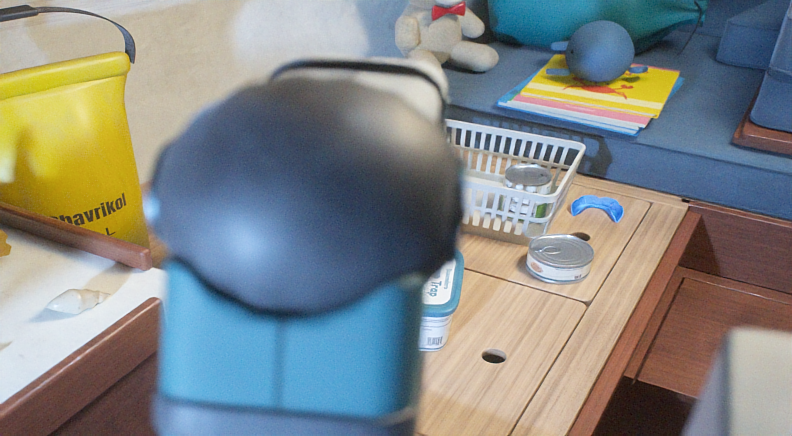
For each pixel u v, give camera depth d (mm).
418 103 303
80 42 1263
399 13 1641
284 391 256
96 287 835
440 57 1541
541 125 1397
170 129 1379
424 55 1482
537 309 1090
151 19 1325
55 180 989
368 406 255
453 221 259
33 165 976
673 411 1180
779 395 236
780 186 1273
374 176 238
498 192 1170
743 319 1290
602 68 1363
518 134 1324
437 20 1493
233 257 243
